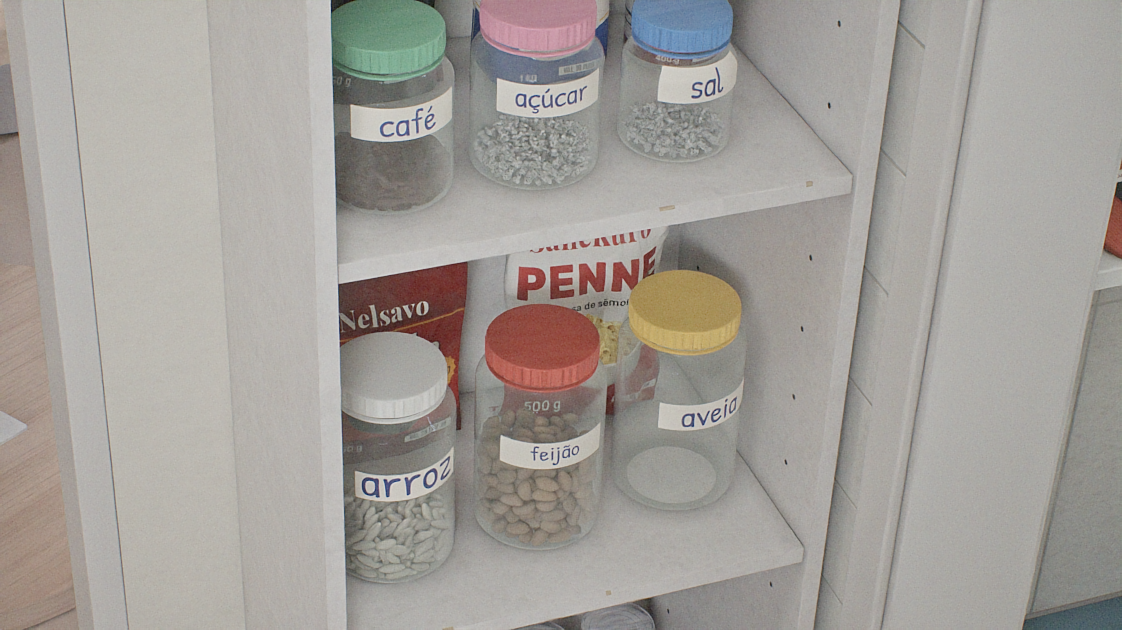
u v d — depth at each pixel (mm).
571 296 1761
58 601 2276
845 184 1529
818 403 1651
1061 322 1567
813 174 1526
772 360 1719
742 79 1632
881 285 1594
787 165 1534
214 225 1713
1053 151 1471
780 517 1751
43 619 2275
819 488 1685
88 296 1709
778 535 1733
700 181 1513
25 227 2882
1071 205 1505
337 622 1584
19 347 2611
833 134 1547
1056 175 1485
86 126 1626
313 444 1510
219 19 1562
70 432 1776
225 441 1835
